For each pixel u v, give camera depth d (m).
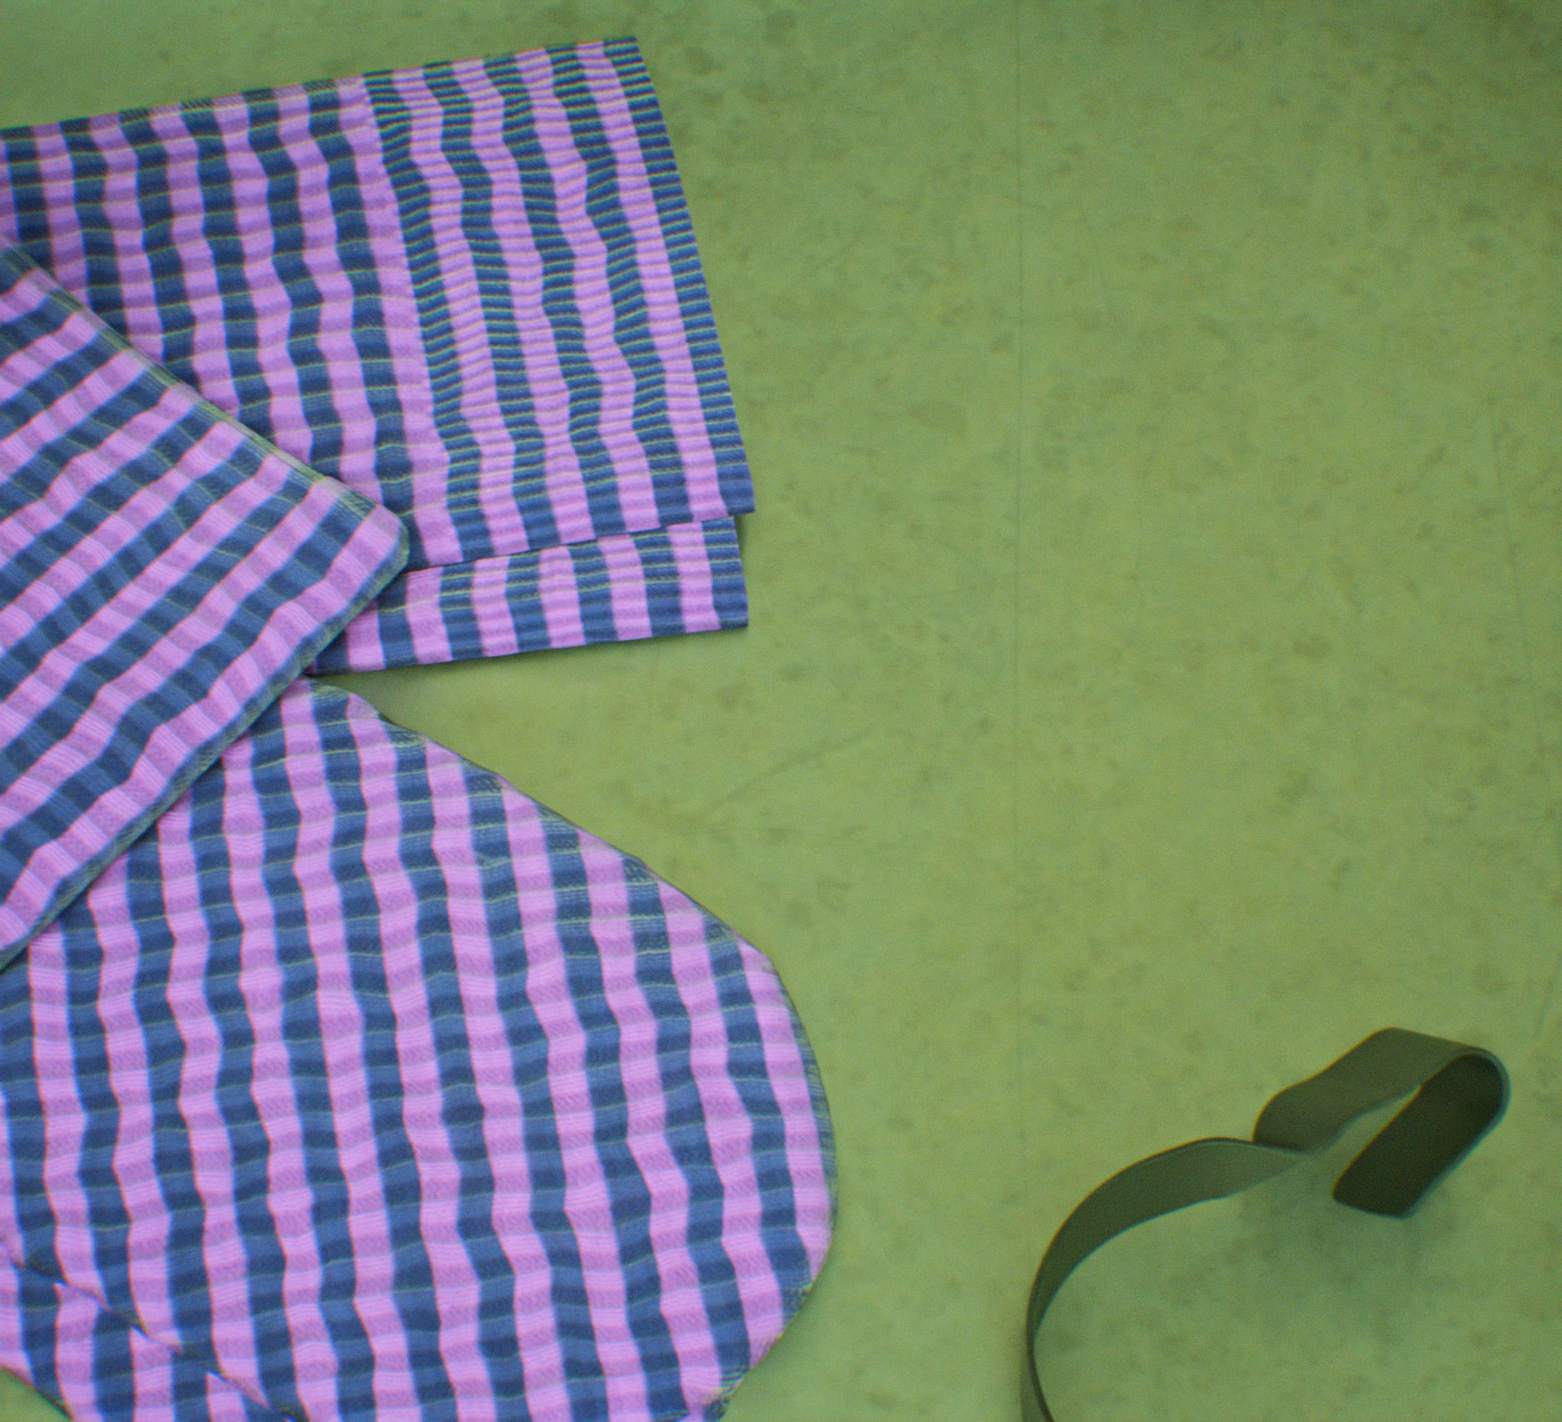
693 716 0.487
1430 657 0.493
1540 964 0.472
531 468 0.495
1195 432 0.510
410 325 0.506
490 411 0.499
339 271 0.510
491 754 0.484
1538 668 0.493
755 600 0.496
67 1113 0.449
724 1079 0.454
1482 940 0.473
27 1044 0.454
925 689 0.490
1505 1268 0.452
